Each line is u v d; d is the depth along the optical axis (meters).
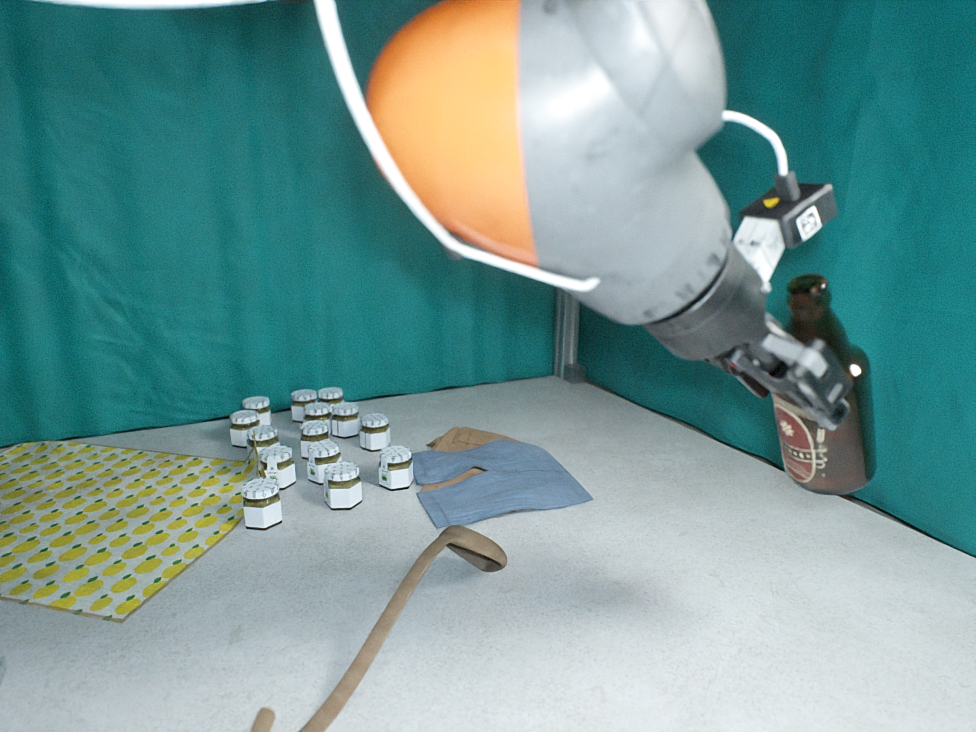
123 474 0.899
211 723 0.475
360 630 0.583
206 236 1.060
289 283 1.137
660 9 0.240
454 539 0.596
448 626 0.590
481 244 0.326
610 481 0.901
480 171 0.275
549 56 0.252
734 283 0.360
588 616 0.607
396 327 1.256
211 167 1.038
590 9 0.245
